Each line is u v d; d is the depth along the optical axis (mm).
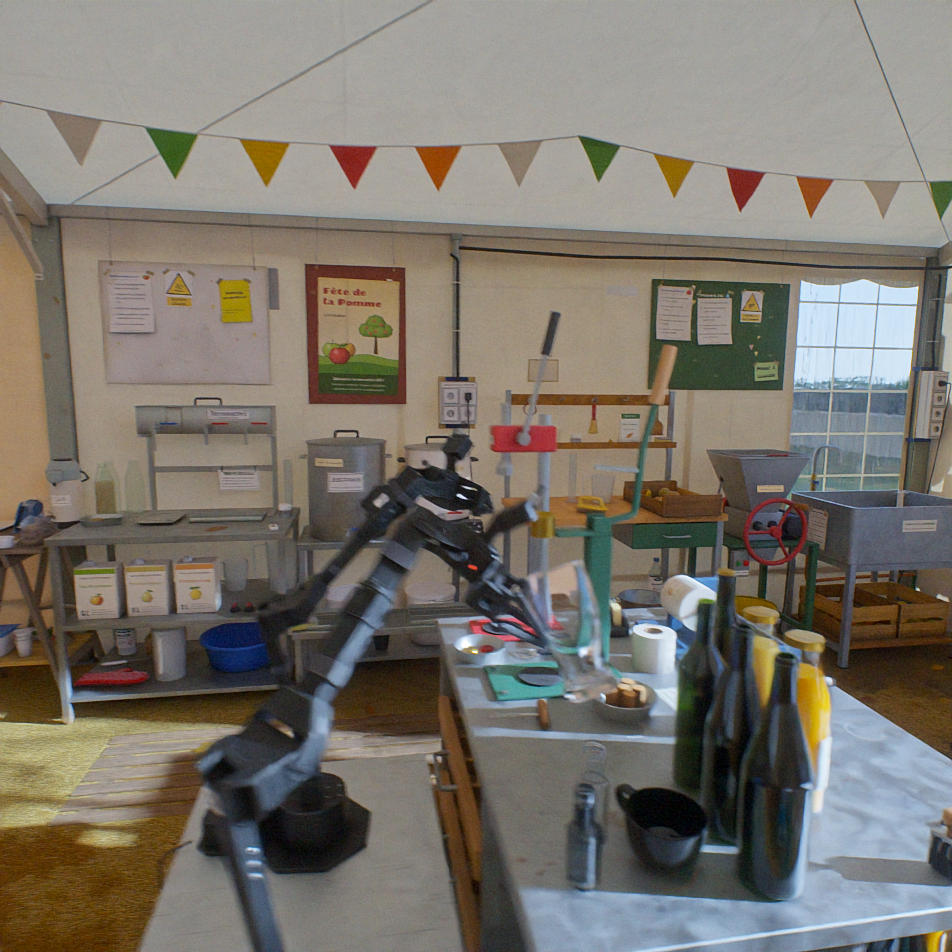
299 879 1088
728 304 3775
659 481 3578
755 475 3386
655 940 742
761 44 2359
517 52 2349
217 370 3371
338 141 2769
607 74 2467
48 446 3304
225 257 3322
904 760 1109
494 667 1439
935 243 3897
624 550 3912
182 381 3350
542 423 1616
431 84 2474
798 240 3752
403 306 3479
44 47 2260
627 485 3528
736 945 746
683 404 3843
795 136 2857
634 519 3084
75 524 3169
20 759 2537
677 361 3774
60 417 3246
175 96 2494
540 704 1256
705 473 3928
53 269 3149
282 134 2716
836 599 4198
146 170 2923
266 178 2474
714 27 2276
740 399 3896
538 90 2527
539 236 3507
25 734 2720
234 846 646
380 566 772
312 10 2147
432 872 1106
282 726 2801
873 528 3328
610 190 3197
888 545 3357
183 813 2224
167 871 1956
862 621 3592
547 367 3671
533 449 1600
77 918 1780
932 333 3977
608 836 914
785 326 3853
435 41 2284
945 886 826
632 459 3841
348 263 3425
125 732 2741
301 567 3068
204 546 3509
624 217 3460
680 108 2658
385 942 965
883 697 3108
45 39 2228
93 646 3293
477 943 1241
